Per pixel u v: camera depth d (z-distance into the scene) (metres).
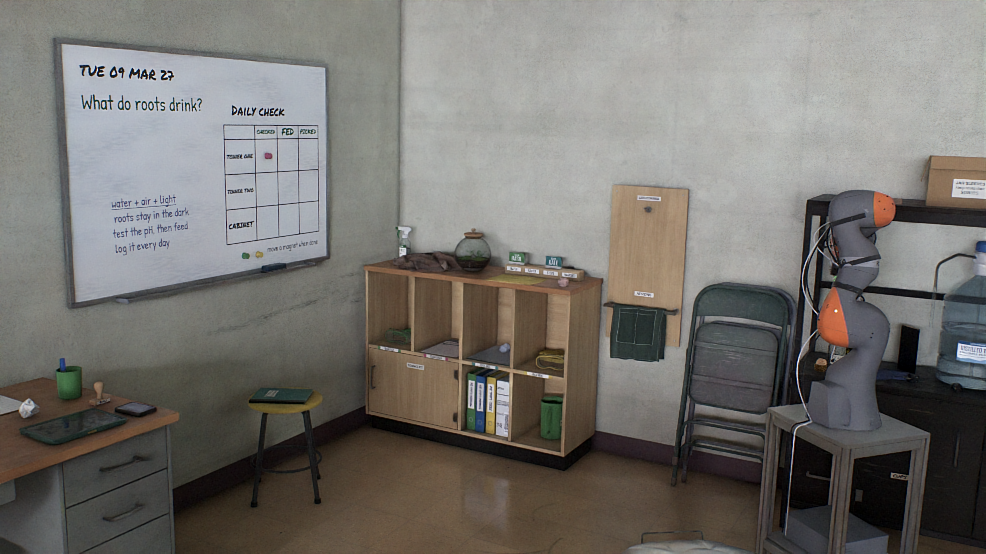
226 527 3.739
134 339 3.600
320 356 4.653
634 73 4.362
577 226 4.621
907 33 3.763
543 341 4.741
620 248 4.505
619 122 4.434
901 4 3.759
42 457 2.464
